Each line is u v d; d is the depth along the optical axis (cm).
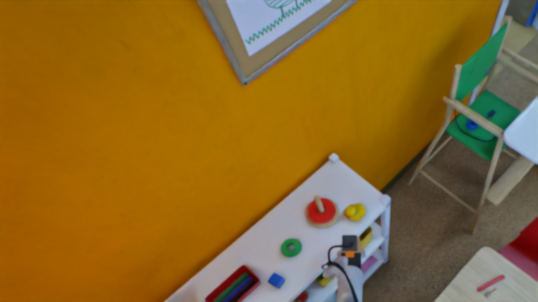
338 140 137.3
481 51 141.0
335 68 109.5
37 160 70.2
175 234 102.8
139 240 94.6
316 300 149.1
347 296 87.0
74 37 63.8
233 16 74.7
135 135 76.3
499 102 174.2
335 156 135.1
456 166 226.0
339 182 133.1
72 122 69.1
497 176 223.1
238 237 127.8
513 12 270.4
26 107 65.6
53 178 73.0
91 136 71.8
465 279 143.6
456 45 164.7
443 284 196.3
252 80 86.6
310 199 130.2
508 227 209.7
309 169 134.5
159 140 80.5
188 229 105.4
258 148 105.8
